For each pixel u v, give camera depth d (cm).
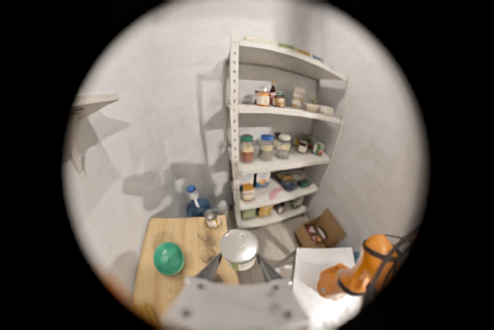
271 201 98.1
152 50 38.0
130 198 37.8
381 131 39.6
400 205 27.5
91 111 11.7
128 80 29.1
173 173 103.6
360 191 62.0
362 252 18.0
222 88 74.5
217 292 5.6
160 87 59.3
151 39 31.4
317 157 89.3
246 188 91.2
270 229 123.5
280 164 78.4
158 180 71.7
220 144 100.3
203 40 47.1
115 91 23.3
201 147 97.4
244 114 90.4
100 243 13.8
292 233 116.4
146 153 57.7
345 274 20.2
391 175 35.6
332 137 88.5
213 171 113.6
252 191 92.4
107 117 22.7
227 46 54.4
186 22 33.4
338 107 72.2
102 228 16.9
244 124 95.3
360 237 54.7
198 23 36.6
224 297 5.1
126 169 37.6
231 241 19.0
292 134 110.4
